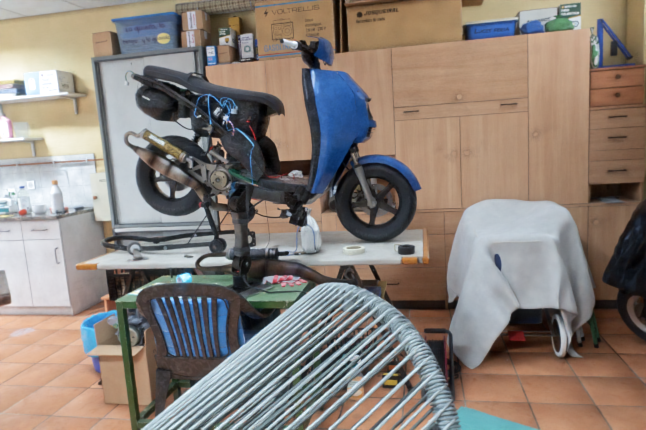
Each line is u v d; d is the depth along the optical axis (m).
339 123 2.602
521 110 3.550
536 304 2.844
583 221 3.586
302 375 2.716
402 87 3.675
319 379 0.700
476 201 3.702
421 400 0.645
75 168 4.730
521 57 3.498
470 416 2.376
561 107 3.499
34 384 3.029
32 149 4.768
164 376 2.119
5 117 4.636
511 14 3.851
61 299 4.305
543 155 3.568
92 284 4.594
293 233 3.286
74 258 4.370
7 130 4.624
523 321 3.054
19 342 3.764
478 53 3.545
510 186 3.641
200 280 2.458
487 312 2.810
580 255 2.951
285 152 3.912
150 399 2.676
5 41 4.676
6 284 2.273
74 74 4.598
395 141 3.744
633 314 3.088
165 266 2.639
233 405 0.691
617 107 3.435
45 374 3.163
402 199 2.737
